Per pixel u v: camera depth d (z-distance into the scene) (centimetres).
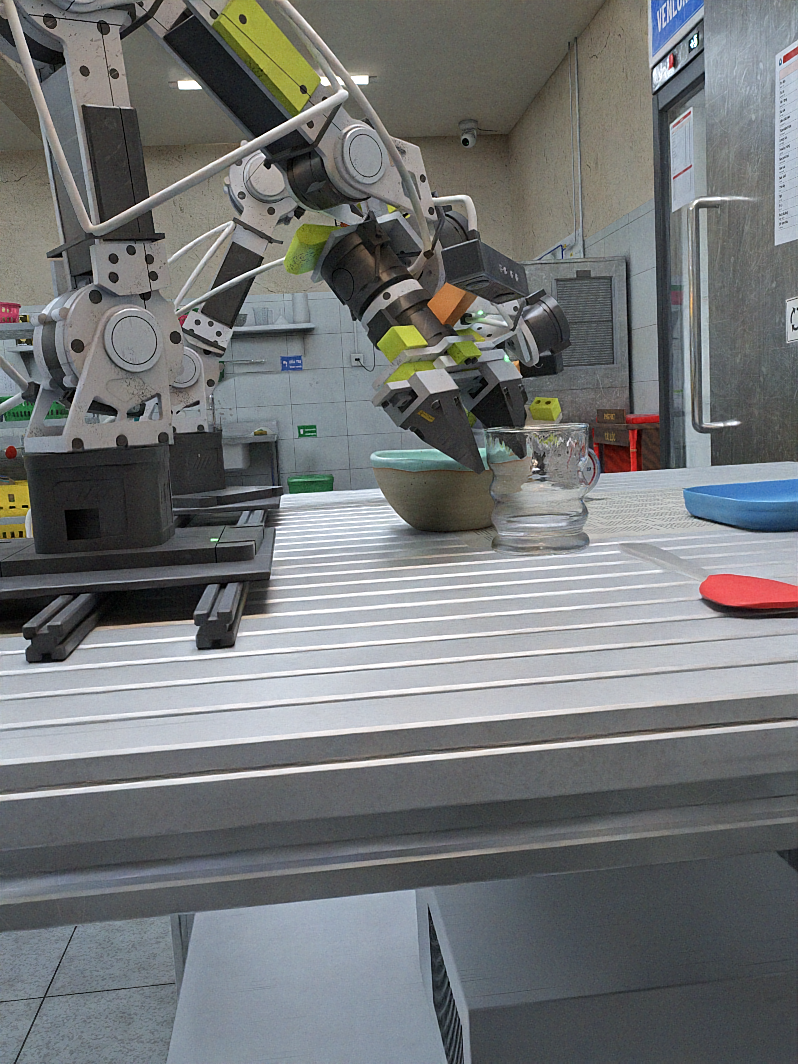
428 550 83.3
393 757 38.4
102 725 40.5
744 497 98.4
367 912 146.7
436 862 39.9
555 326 118.4
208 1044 118.1
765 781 41.0
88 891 38.6
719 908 102.0
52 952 185.2
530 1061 88.7
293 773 37.8
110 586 59.8
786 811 42.1
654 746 39.2
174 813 37.4
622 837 40.7
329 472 752.3
